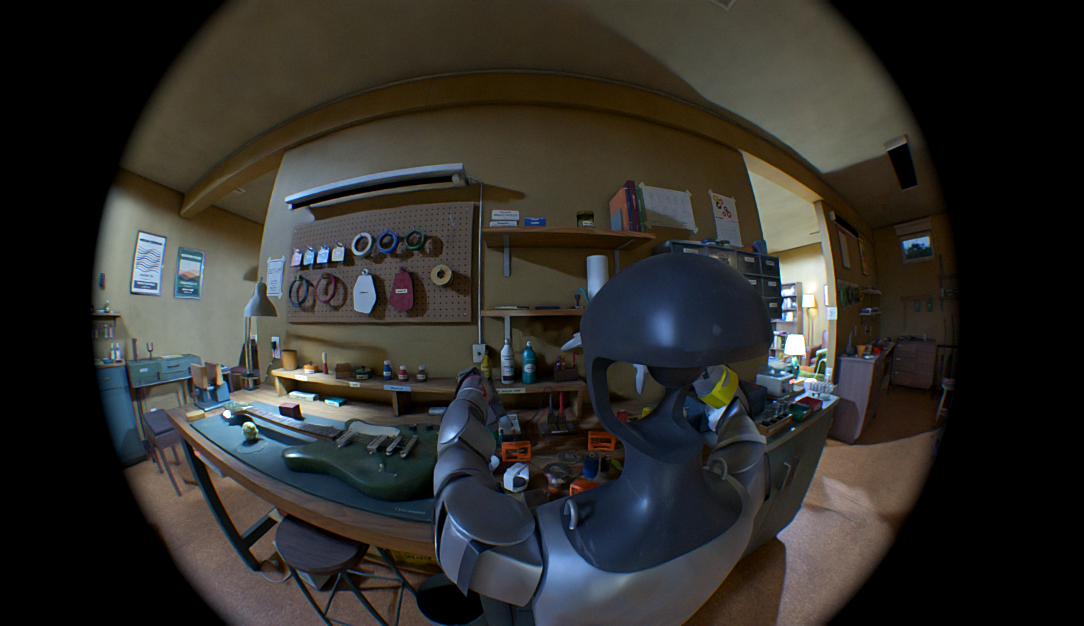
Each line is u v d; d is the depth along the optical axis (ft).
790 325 11.737
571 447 2.139
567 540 0.412
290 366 2.740
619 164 3.437
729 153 3.630
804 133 2.646
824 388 3.828
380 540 0.929
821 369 4.675
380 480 1.253
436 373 3.218
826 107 1.494
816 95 1.438
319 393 3.080
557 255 3.345
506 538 0.422
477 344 3.190
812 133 2.470
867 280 4.280
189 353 3.381
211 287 4.665
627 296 0.432
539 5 1.831
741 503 0.385
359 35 1.766
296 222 3.090
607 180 3.417
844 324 3.938
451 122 3.288
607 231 2.721
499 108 3.339
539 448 2.149
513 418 2.608
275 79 1.713
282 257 3.055
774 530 1.713
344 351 3.132
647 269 0.427
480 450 0.994
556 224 3.353
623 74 3.121
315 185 3.121
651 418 0.650
